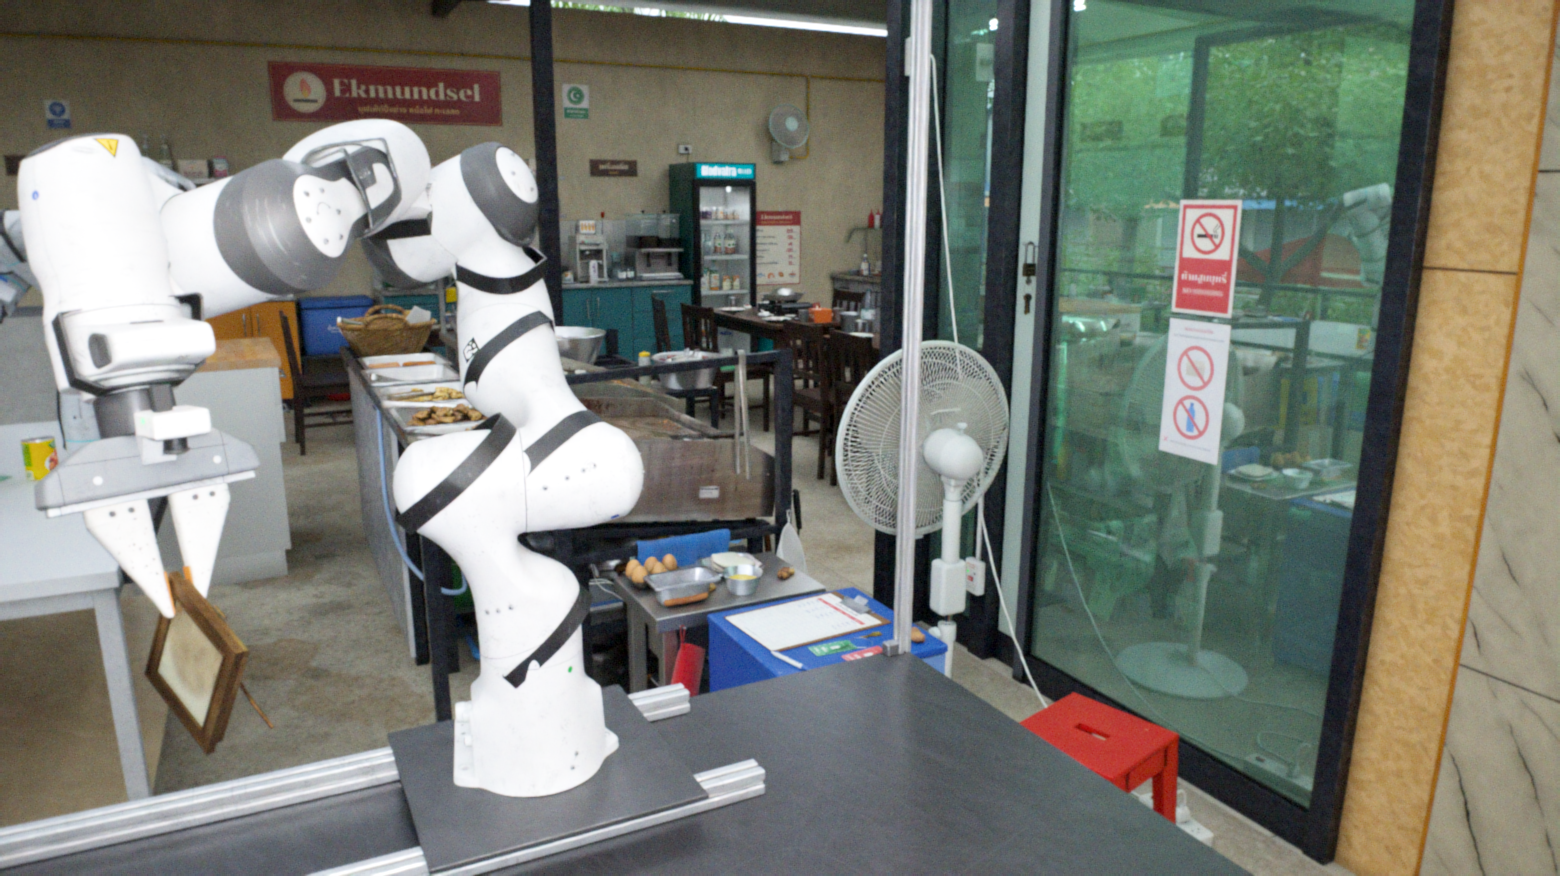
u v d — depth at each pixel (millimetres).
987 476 2969
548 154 5698
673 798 1081
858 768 1208
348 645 3596
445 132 8400
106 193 680
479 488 1010
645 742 1195
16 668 2863
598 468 1047
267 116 7778
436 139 8379
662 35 9061
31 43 6992
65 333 658
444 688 2616
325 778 1135
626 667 3099
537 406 1071
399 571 3474
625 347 8849
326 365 8347
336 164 829
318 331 7853
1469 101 1944
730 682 2329
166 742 2920
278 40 7704
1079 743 2072
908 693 1395
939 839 1069
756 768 1151
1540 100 1831
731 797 1133
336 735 2977
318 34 7821
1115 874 1009
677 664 2457
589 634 2829
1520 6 1841
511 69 8535
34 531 2109
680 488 2860
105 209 678
